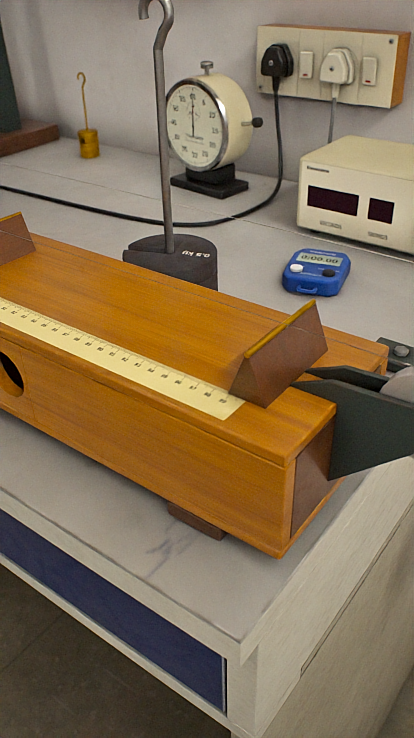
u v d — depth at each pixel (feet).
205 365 1.210
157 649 1.421
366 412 1.070
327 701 1.862
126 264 1.588
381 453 1.092
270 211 2.666
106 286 1.492
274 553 1.131
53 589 1.636
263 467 1.040
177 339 1.289
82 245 2.419
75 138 3.781
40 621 4.062
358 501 1.377
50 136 3.652
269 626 1.153
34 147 3.594
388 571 1.960
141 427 1.198
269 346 1.103
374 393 1.050
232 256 2.303
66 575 1.537
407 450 1.055
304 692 1.571
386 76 2.424
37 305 1.423
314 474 1.129
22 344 1.320
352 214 2.294
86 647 3.904
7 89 3.451
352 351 1.238
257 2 2.725
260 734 1.360
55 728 3.493
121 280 1.515
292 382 1.152
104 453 1.325
